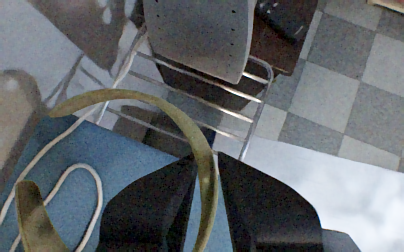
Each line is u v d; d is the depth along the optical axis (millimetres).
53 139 289
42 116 390
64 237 272
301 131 1152
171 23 199
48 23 328
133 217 69
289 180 429
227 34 181
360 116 1166
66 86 420
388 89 1189
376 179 431
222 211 279
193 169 123
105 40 483
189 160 121
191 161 120
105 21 457
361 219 421
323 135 1150
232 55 212
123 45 568
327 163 434
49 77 371
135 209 70
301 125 1156
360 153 1139
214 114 1159
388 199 426
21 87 327
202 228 120
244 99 849
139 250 66
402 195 428
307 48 1216
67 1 346
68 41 380
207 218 123
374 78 1196
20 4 278
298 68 1199
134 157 287
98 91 146
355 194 427
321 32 1230
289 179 429
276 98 1174
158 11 189
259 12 510
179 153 1129
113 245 67
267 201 74
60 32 356
